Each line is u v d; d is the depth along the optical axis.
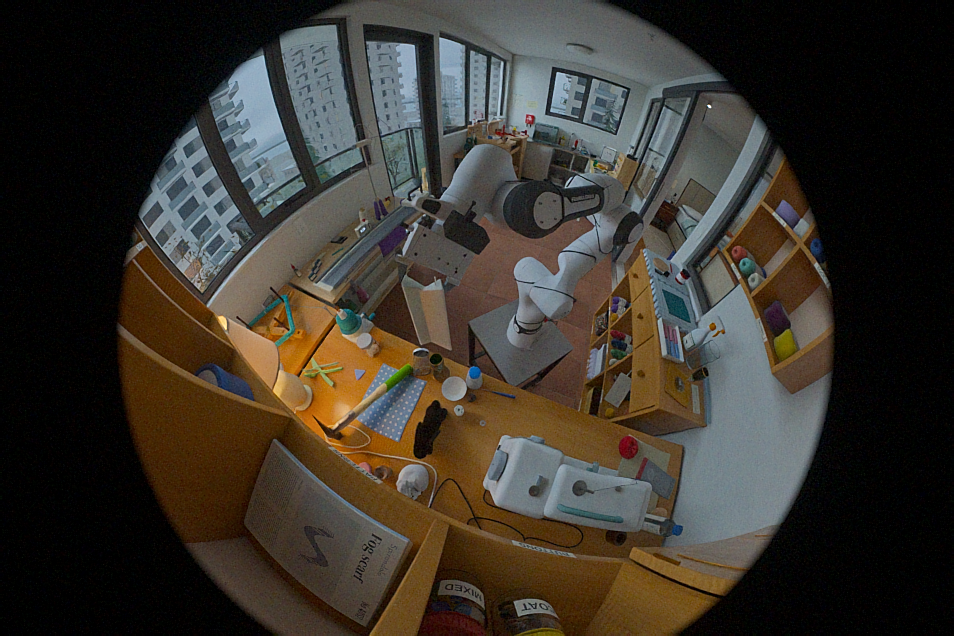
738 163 0.341
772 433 0.205
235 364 0.249
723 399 0.488
